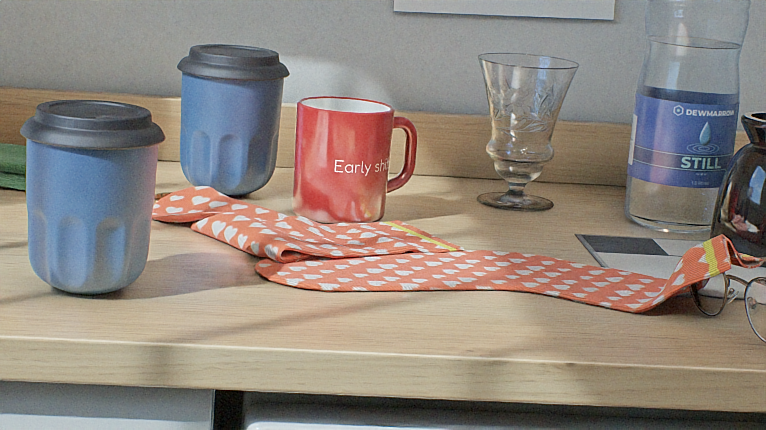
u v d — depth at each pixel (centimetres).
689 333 125.5
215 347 114.4
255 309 123.1
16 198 150.5
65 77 169.9
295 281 129.3
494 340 120.1
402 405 124.5
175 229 144.0
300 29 171.0
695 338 124.3
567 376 117.0
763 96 176.7
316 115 148.0
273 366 115.0
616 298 131.8
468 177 173.7
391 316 123.9
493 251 143.3
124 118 119.6
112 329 115.9
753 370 118.2
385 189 151.8
